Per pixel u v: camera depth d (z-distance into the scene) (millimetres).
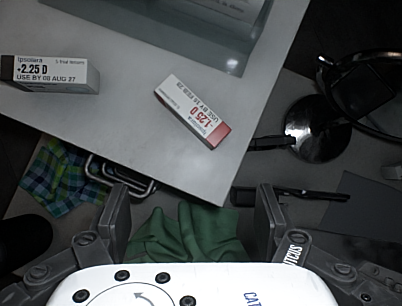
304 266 147
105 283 117
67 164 576
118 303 108
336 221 641
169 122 362
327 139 626
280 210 166
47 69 312
